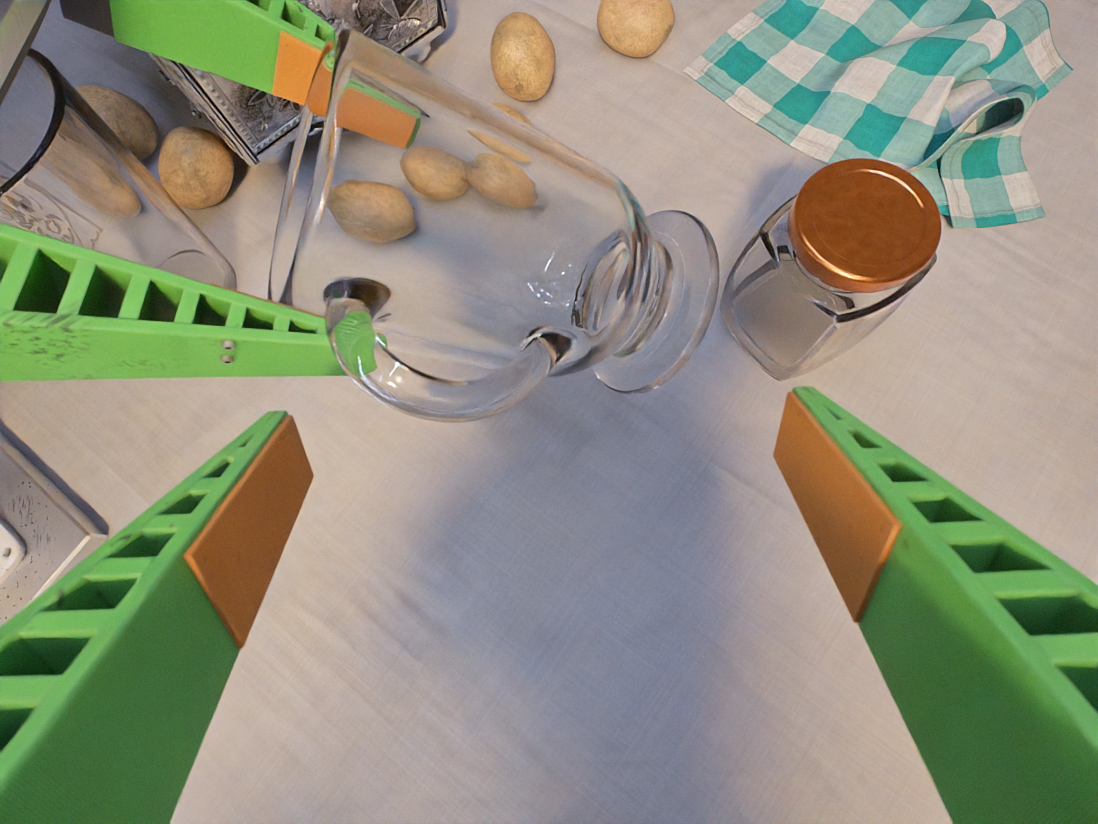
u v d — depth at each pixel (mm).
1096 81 370
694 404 333
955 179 351
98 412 358
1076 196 350
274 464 107
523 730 295
